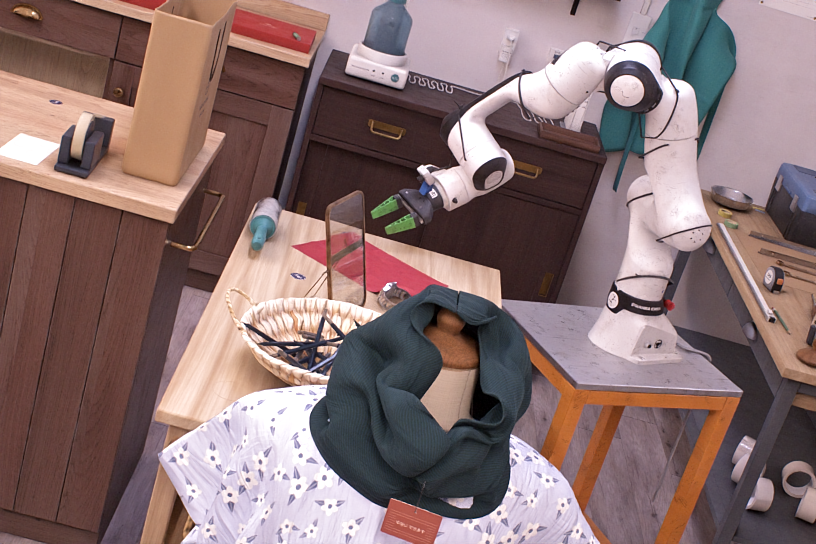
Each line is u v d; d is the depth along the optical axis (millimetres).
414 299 1562
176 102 2780
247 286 2606
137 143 2814
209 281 4584
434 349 1521
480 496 1557
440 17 4627
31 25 4250
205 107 2991
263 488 1587
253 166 4398
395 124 4323
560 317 3112
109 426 2940
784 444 4162
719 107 4699
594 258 4926
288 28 4394
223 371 2258
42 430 2951
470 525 1561
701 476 3080
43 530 3075
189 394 2154
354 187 4433
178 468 1620
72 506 3019
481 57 4671
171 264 2993
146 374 3113
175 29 2724
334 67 4420
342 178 4423
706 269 4922
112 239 2777
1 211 2766
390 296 2730
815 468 4062
